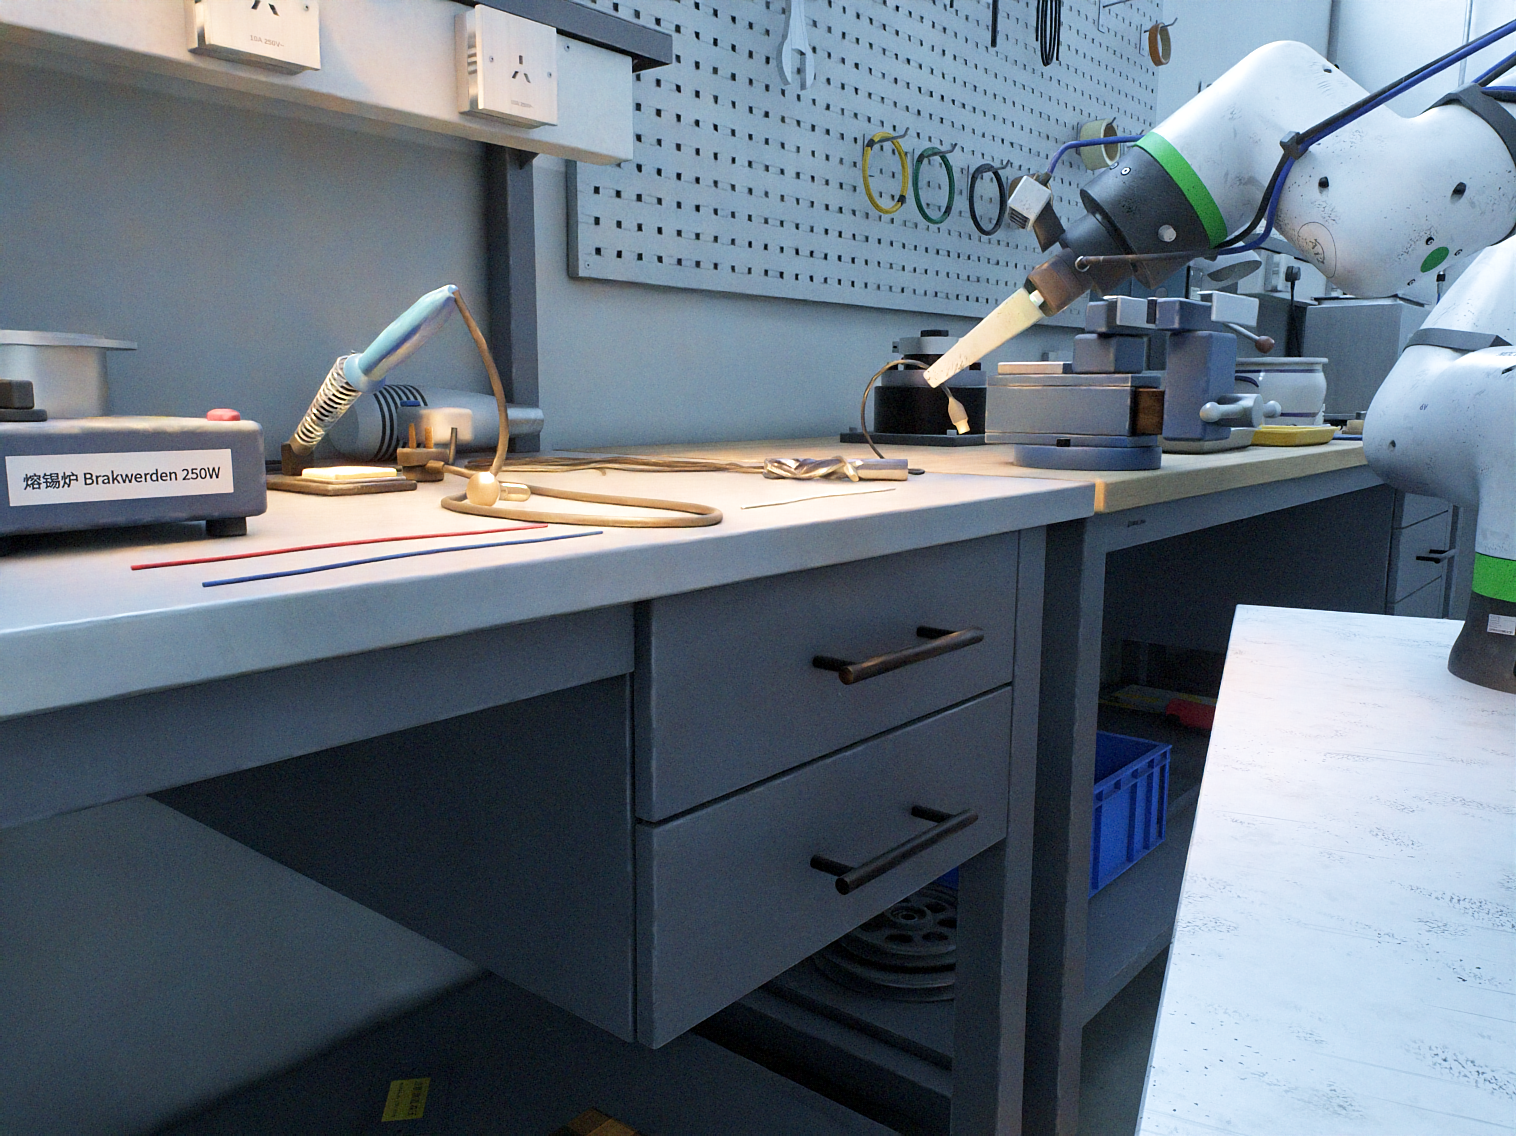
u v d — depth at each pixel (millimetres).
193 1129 1172
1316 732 746
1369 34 3795
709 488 923
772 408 1843
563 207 1479
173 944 1192
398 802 829
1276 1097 361
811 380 1913
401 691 536
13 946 1079
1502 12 3568
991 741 974
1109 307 1128
